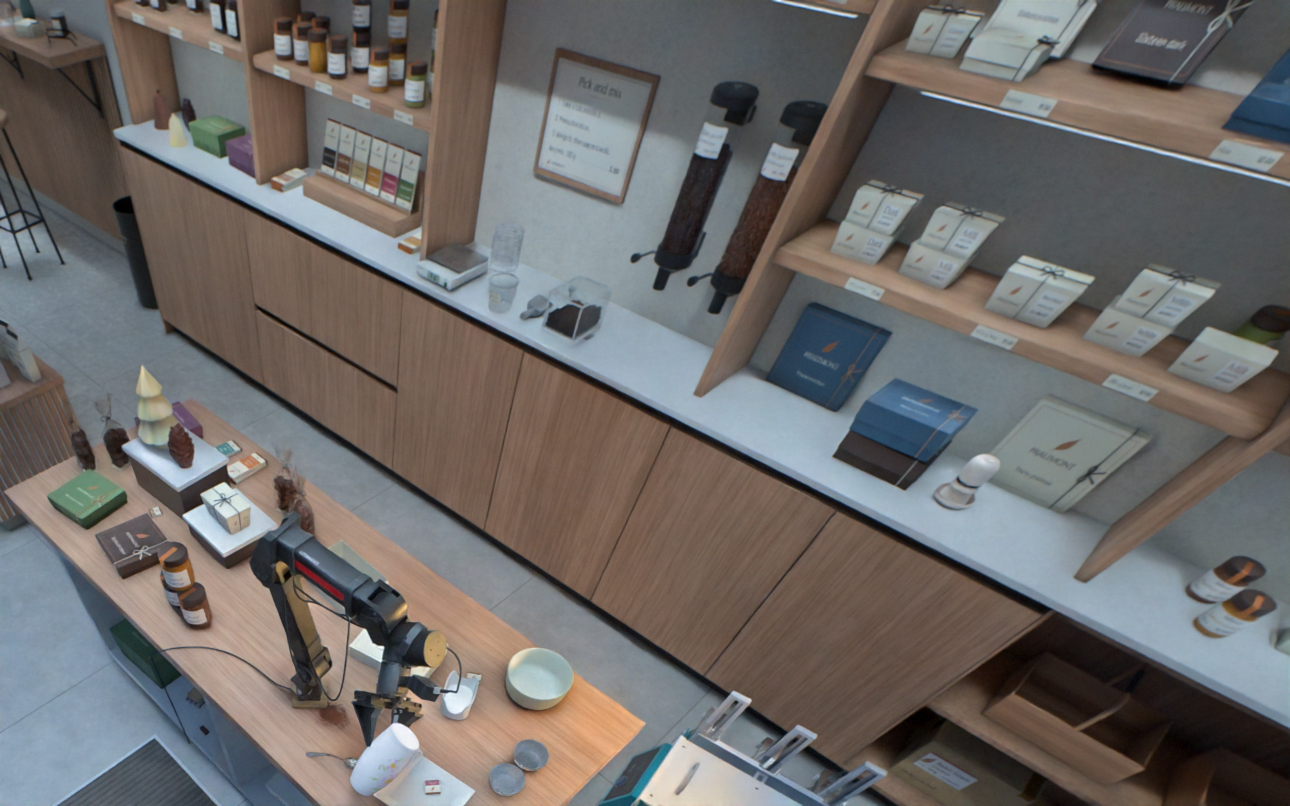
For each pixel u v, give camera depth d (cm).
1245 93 113.8
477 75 193.2
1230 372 122.5
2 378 250.1
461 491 268.9
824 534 175.5
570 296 193.4
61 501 170.0
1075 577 149.8
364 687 144.2
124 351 359.8
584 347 200.2
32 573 275.2
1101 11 119.1
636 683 243.6
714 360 177.8
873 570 172.0
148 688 229.0
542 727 138.5
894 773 212.4
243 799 221.0
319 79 216.3
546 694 141.8
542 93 191.9
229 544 158.5
